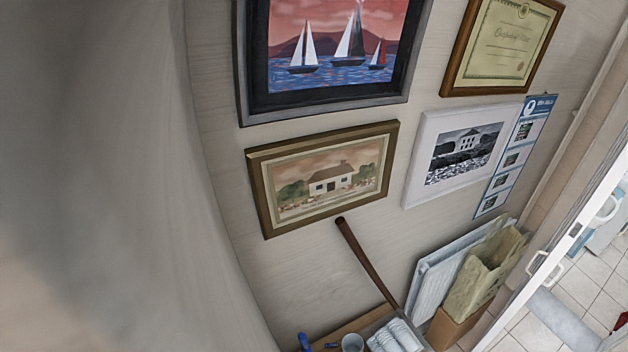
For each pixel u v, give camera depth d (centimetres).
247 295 35.4
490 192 131.4
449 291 139.2
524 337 196.8
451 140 84.5
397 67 55.4
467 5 58.7
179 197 8.9
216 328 7.6
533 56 87.1
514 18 69.9
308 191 57.0
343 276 88.1
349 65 47.4
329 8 38.4
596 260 288.5
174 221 7.0
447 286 139.8
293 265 67.7
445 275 126.7
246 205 48.1
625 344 169.4
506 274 146.7
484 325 194.8
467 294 130.8
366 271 88.0
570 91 127.8
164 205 6.2
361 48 47.0
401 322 110.1
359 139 59.2
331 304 92.5
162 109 8.4
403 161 76.9
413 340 101.4
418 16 50.8
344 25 42.0
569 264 271.2
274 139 45.8
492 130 97.6
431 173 87.5
